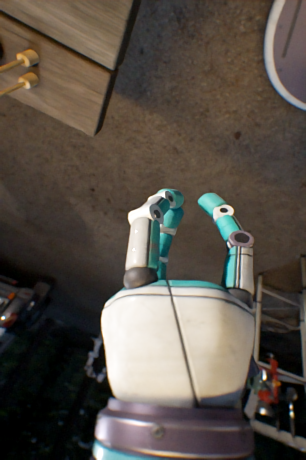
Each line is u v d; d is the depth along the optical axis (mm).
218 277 2556
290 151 1150
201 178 1453
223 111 1081
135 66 1026
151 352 89
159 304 97
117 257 2888
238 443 77
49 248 3311
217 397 85
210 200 175
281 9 600
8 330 3935
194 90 1040
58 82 405
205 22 840
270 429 1864
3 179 2116
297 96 748
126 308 99
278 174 1276
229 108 1062
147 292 101
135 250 117
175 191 169
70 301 6419
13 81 427
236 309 101
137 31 919
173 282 108
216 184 1459
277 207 1476
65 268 3915
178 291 101
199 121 1152
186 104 1101
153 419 78
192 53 928
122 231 2301
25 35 356
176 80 1027
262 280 2333
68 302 6655
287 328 2058
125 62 1024
